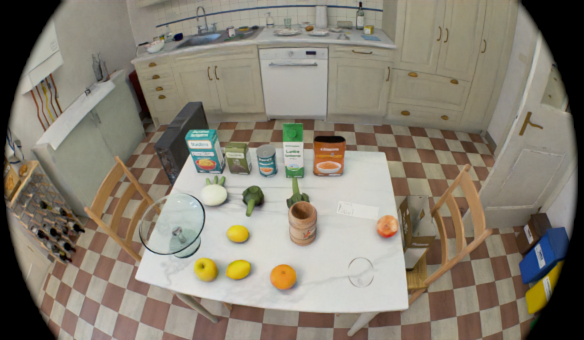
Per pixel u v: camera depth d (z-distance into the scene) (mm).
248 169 1039
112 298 1338
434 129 2509
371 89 2229
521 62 1492
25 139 1182
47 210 1328
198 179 1059
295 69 2191
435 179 2000
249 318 1321
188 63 2192
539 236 1130
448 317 1183
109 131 2004
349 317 1295
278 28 2272
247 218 910
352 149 2314
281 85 2320
